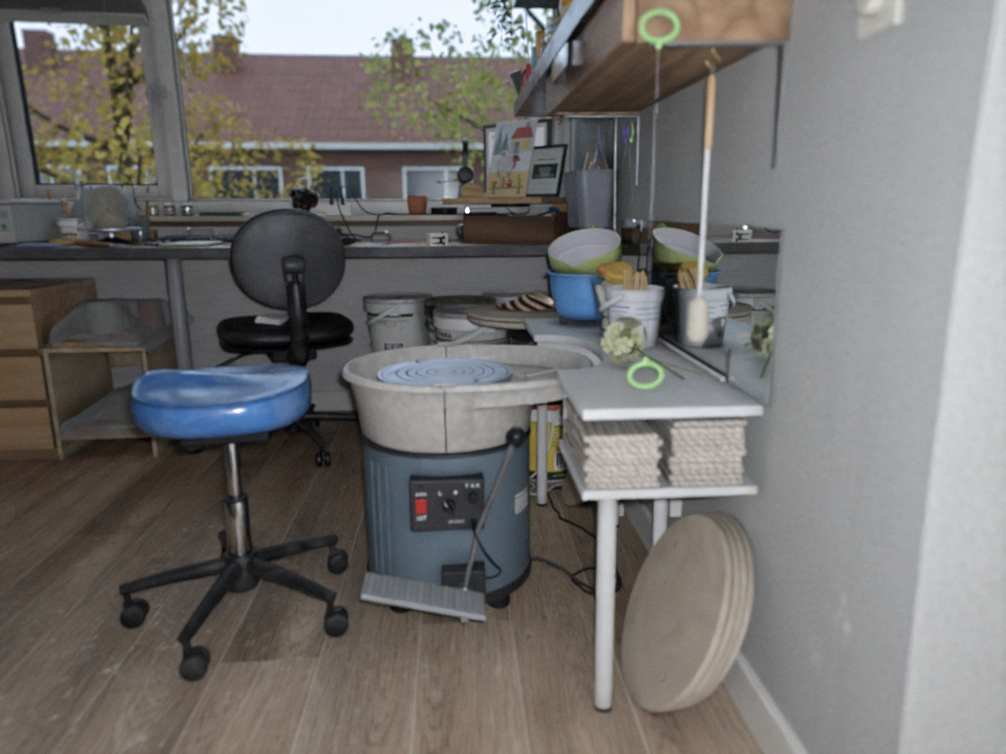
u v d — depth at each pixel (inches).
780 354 44.41
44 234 105.89
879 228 34.02
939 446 30.53
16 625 62.65
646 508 76.36
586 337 70.26
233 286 121.64
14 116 116.93
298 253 93.02
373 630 60.89
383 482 60.61
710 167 55.71
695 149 59.04
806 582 41.91
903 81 32.16
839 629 38.48
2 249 95.02
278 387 56.55
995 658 32.96
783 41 42.69
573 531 78.96
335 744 48.21
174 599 66.18
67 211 114.95
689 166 60.58
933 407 30.51
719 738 48.53
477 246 99.09
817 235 39.69
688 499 62.74
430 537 59.81
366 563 72.27
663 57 48.79
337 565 69.81
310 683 54.31
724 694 52.80
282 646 58.88
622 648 56.17
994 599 32.30
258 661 57.02
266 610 64.13
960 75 28.68
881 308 33.97
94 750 48.21
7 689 54.47
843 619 38.05
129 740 49.00
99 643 59.80
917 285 31.36
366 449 62.21
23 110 117.18
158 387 56.24
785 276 43.54
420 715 50.78
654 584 55.43
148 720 50.82
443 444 57.88
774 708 46.24
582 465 46.69
